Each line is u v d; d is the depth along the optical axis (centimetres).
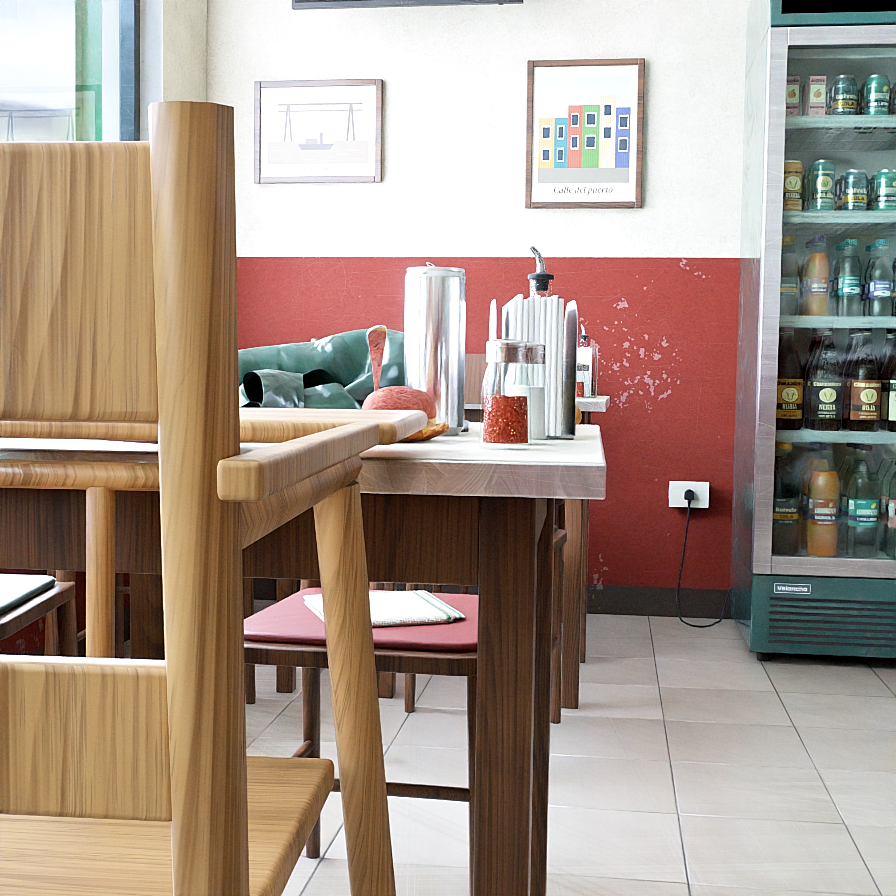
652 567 393.1
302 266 402.6
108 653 73.6
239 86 401.5
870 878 189.1
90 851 59.1
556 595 268.1
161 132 39.2
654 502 391.6
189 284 39.8
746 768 241.9
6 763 43.7
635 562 393.8
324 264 401.5
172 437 40.8
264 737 258.2
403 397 98.9
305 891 181.8
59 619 193.9
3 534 92.0
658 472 390.8
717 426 387.2
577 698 282.9
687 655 339.5
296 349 121.6
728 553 389.4
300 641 151.9
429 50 391.9
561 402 105.7
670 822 212.1
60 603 185.7
